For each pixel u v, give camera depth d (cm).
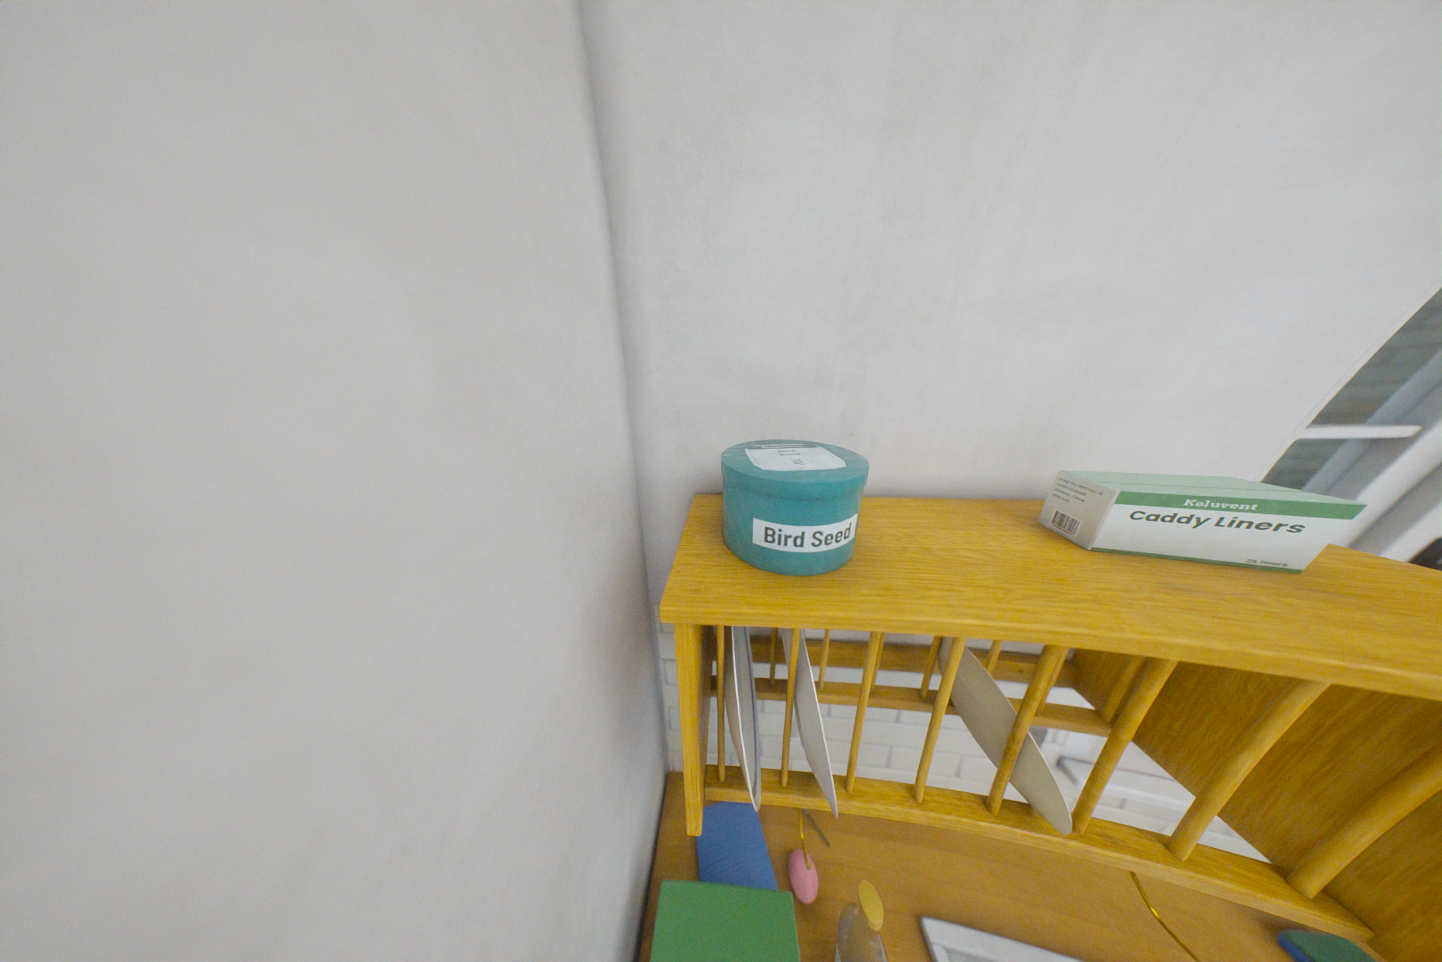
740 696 48.4
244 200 11.8
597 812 39.7
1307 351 43.0
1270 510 32.6
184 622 10.7
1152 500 33.7
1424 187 38.4
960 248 40.0
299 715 13.0
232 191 11.6
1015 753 38.0
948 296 41.7
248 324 11.6
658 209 40.0
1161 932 64.8
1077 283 40.9
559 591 29.5
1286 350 42.9
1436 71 36.1
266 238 12.1
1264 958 65.0
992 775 71.8
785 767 41.7
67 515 9.4
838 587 29.8
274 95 12.8
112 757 10.2
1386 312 41.7
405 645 16.2
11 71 9.5
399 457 15.6
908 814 41.5
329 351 13.3
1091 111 36.2
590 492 35.6
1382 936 39.4
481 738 21.2
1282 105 36.3
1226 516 33.2
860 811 42.0
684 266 41.9
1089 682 56.7
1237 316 41.8
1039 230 39.3
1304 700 32.6
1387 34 35.3
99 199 9.9
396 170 16.1
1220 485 35.1
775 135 37.2
